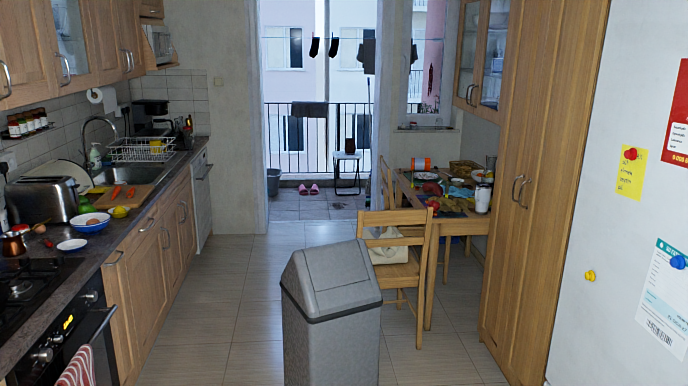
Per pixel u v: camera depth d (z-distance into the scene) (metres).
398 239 2.518
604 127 1.200
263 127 4.211
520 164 2.239
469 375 2.554
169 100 3.911
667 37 0.991
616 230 1.161
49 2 1.983
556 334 1.444
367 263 2.103
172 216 2.984
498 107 2.671
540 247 2.054
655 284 1.036
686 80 0.944
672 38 0.978
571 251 1.356
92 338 1.624
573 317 1.352
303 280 1.971
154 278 2.580
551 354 1.475
